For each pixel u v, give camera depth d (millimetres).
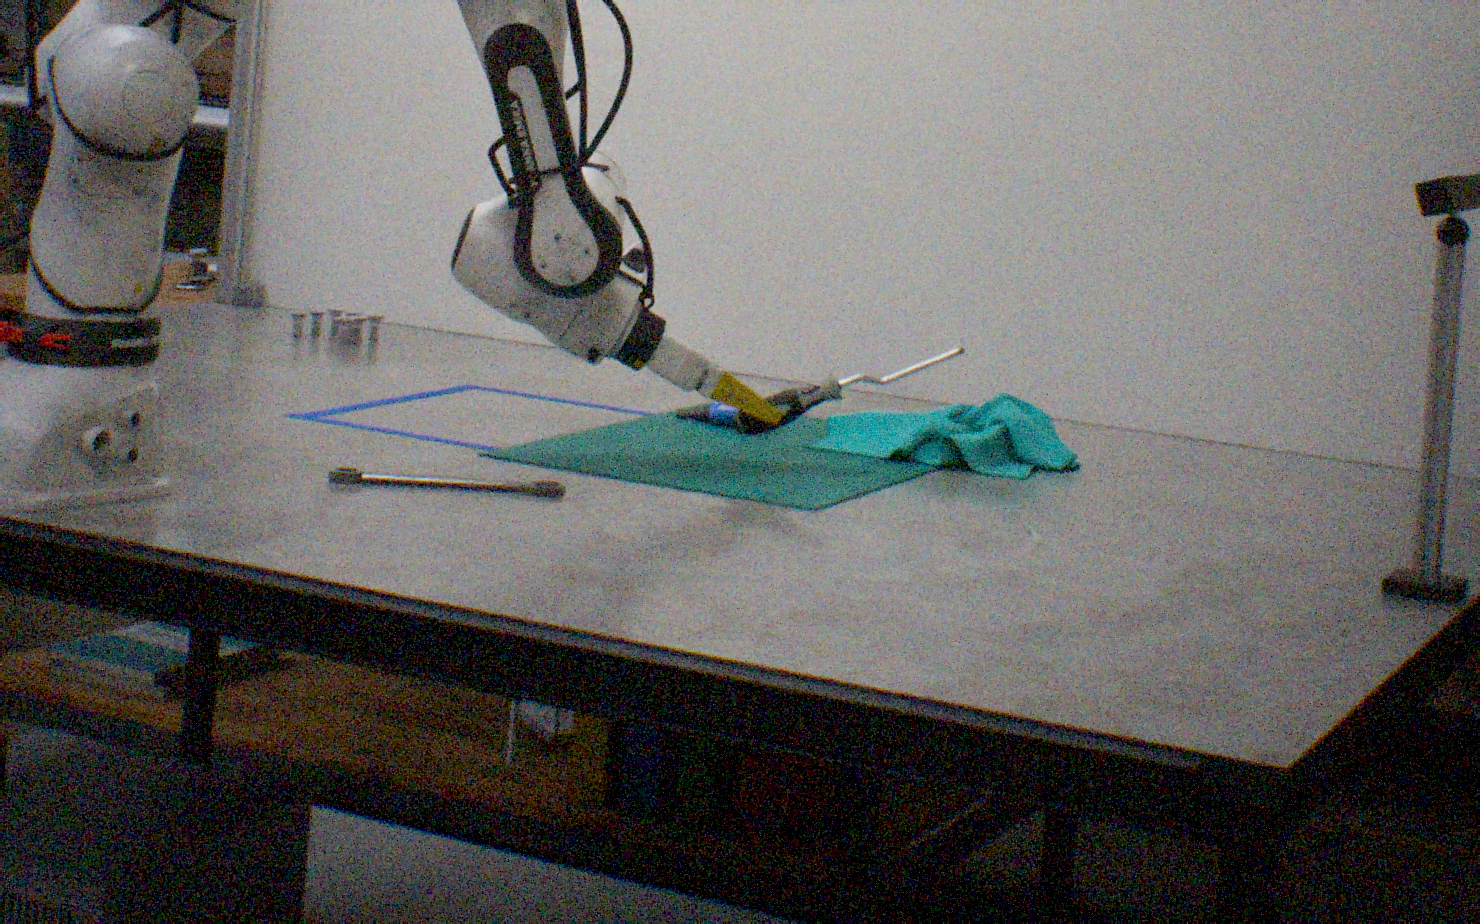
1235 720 1748
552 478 2439
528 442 2615
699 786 3458
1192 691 1818
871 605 2010
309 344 3208
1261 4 2983
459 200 3428
